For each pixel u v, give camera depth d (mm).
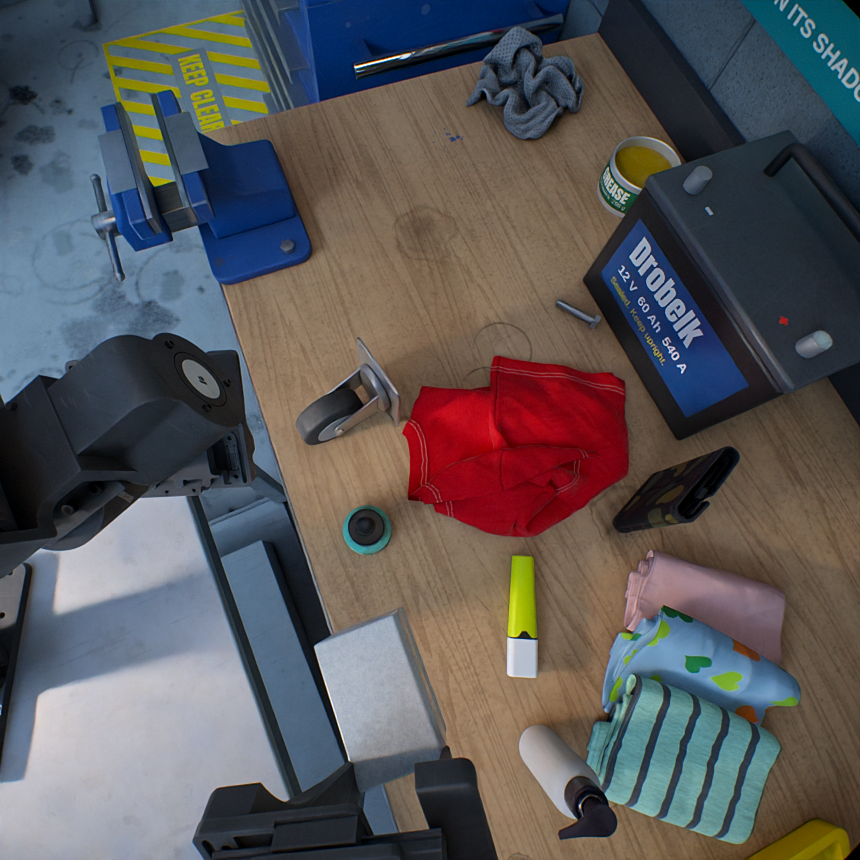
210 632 473
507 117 681
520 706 491
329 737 1046
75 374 205
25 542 194
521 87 714
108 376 200
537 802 468
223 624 475
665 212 461
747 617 501
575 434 552
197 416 217
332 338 598
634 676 477
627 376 597
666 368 542
